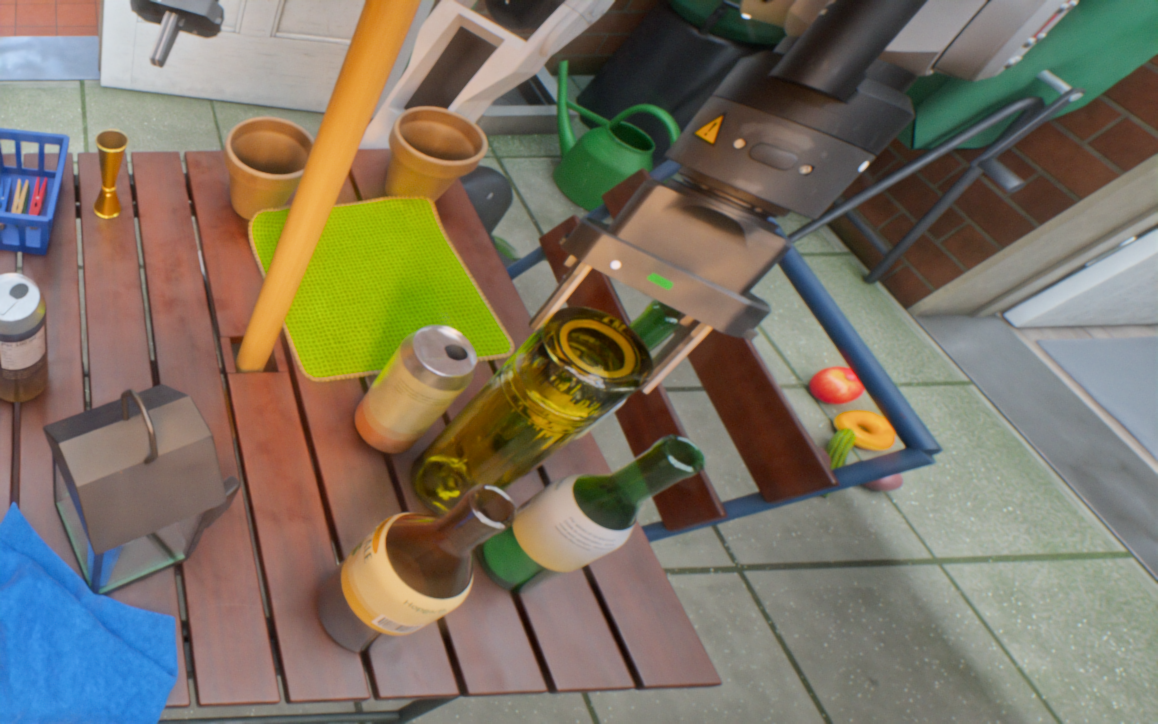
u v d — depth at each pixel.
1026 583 1.367
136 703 0.570
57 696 0.571
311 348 0.788
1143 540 1.420
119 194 0.933
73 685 0.572
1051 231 1.512
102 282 0.843
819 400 1.607
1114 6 1.238
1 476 0.693
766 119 0.405
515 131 2.143
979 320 1.750
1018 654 1.290
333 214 0.914
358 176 0.962
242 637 0.608
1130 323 1.737
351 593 0.546
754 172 0.411
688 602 1.336
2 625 0.582
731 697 1.240
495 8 1.029
